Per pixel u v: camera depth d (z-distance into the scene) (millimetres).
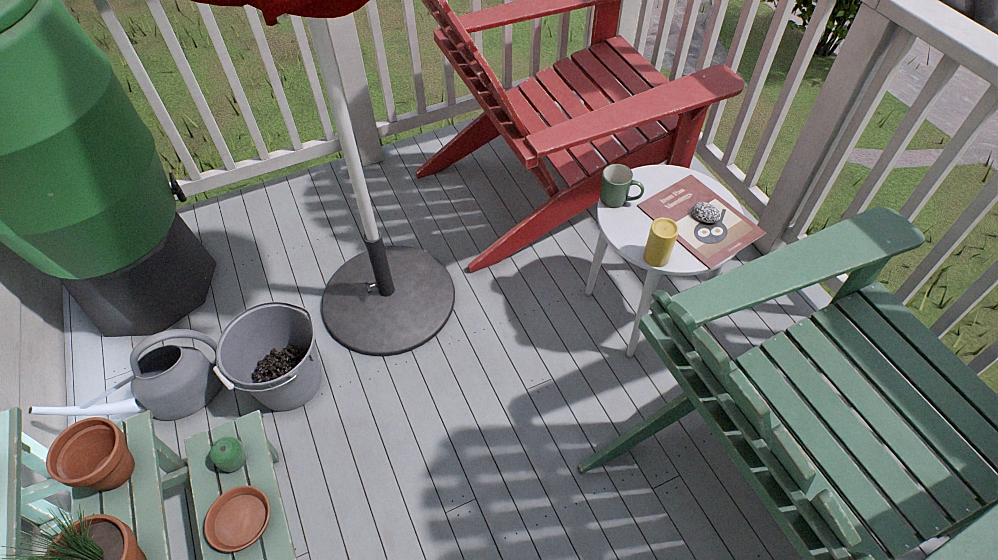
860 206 1785
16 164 1429
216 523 1470
